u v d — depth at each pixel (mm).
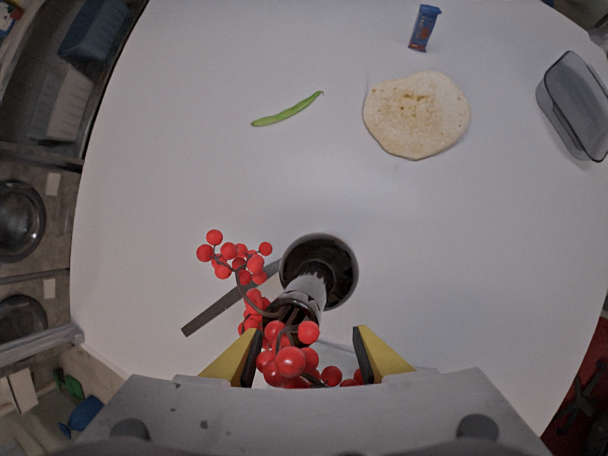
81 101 1101
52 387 1434
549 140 367
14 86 794
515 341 385
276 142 448
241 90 457
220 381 54
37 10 474
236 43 458
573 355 356
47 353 1018
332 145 433
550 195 371
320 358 426
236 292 262
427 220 412
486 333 395
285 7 442
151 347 500
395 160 418
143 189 494
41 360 961
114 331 519
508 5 362
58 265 1109
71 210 1149
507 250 389
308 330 80
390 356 69
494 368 391
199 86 471
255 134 453
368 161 425
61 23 904
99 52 1065
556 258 370
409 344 418
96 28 944
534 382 374
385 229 423
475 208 398
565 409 878
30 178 829
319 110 435
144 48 498
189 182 475
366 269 428
